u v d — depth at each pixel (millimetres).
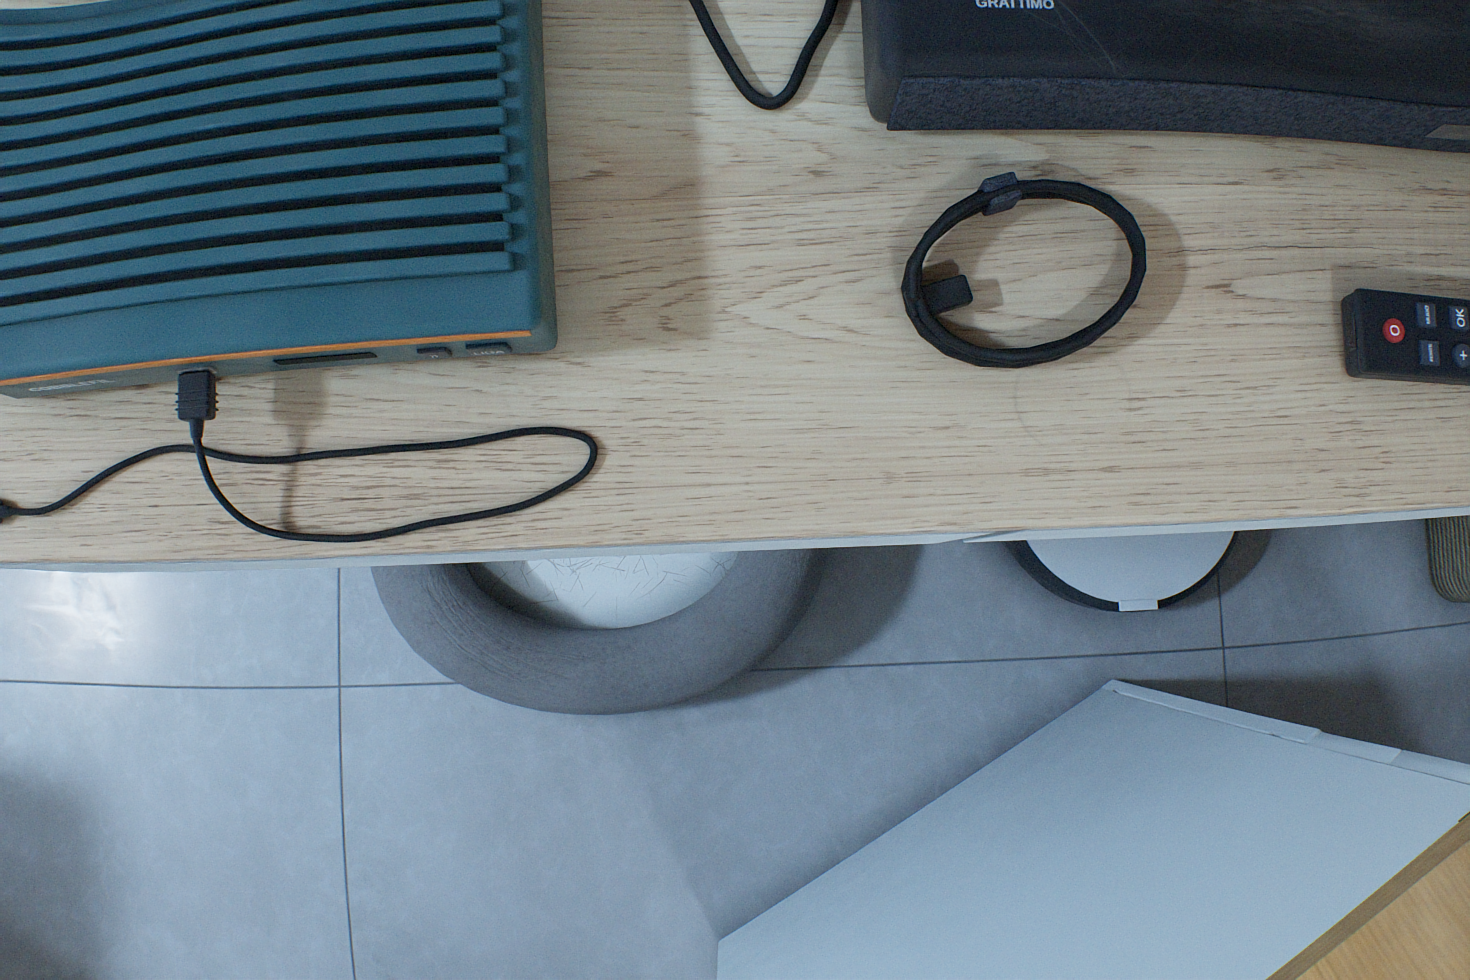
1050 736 1265
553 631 1232
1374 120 442
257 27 427
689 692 1212
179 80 419
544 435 456
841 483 455
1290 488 457
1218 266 470
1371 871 585
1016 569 1348
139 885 1275
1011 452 457
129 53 425
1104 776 1039
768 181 472
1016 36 417
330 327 410
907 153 475
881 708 1323
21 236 409
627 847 1296
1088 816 970
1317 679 1334
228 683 1315
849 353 462
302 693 1315
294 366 443
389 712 1314
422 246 412
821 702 1323
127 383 443
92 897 1271
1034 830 1018
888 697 1325
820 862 1297
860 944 1006
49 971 1257
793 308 465
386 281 413
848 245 469
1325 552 1357
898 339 464
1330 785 725
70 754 1296
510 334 416
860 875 1202
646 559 1290
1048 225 471
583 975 1274
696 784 1307
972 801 1213
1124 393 462
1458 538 1276
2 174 417
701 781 1308
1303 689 1332
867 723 1320
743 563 1209
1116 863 841
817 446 457
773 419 458
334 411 456
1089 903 803
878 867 1191
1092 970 701
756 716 1319
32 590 1325
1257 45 419
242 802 1295
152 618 1324
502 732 1312
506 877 1289
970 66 418
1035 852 966
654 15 482
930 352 463
